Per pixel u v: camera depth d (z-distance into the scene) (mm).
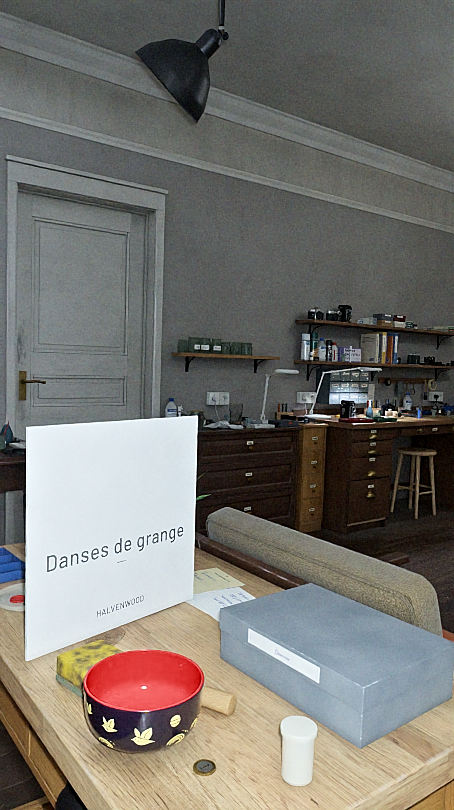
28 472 799
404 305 5312
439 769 650
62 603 854
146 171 3765
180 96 1830
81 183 3510
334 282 4790
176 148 3875
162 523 986
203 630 931
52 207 3550
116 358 3864
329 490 4354
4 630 909
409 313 5360
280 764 625
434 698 738
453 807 746
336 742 665
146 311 3931
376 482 4363
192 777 602
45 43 3286
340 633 776
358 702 653
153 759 627
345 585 1029
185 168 3925
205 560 1260
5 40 3200
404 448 4979
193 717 636
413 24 3093
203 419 3709
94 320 3763
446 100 3953
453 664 755
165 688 719
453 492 5151
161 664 724
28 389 3551
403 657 717
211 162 4036
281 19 3088
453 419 4816
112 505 907
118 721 604
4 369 3356
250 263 4292
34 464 805
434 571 3550
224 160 4095
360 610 851
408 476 5534
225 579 1152
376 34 3197
